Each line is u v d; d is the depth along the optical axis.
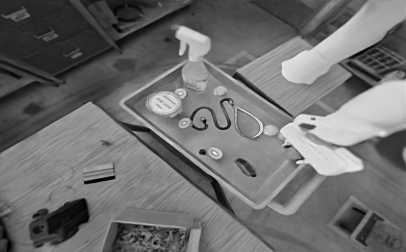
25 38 0.854
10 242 0.347
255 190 0.430
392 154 0.156
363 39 0.304
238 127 0.477
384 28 0.268
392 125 0.198
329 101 1.412
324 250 1.077
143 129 0.875
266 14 1.653
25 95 1.226
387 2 0.222
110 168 0.399
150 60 1.395
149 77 1.348
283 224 1.104
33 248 0.347
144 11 1.325
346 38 0.321
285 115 0.439
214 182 0.938
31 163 0.394
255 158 0.454
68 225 0.303
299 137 0.351
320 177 0.400
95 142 0.419
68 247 0.352
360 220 1.149
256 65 0.530
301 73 0.471
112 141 0.423
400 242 0.874
